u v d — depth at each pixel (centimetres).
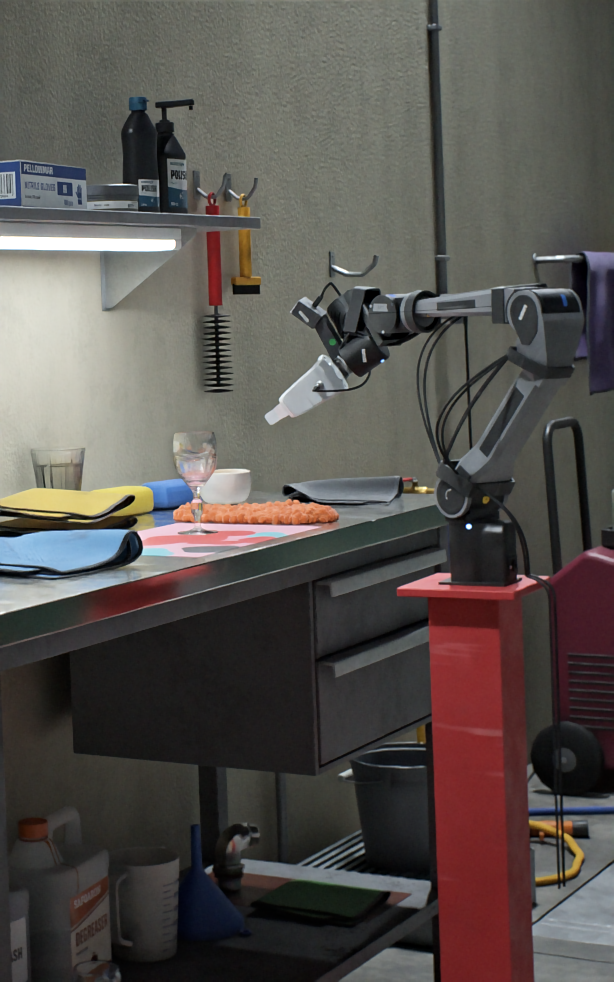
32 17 350.9
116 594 259.4
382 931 338.1
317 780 437.6
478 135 524.4
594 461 596.1
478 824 283.2
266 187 423.5
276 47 428.8
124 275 366.4
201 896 340.1
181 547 297.0
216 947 332.9
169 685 331.3
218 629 326.2
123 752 336.3
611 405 610.3
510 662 284.4
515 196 546.0
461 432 510.4
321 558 309.7
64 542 284.0
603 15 612.0
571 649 511.8
